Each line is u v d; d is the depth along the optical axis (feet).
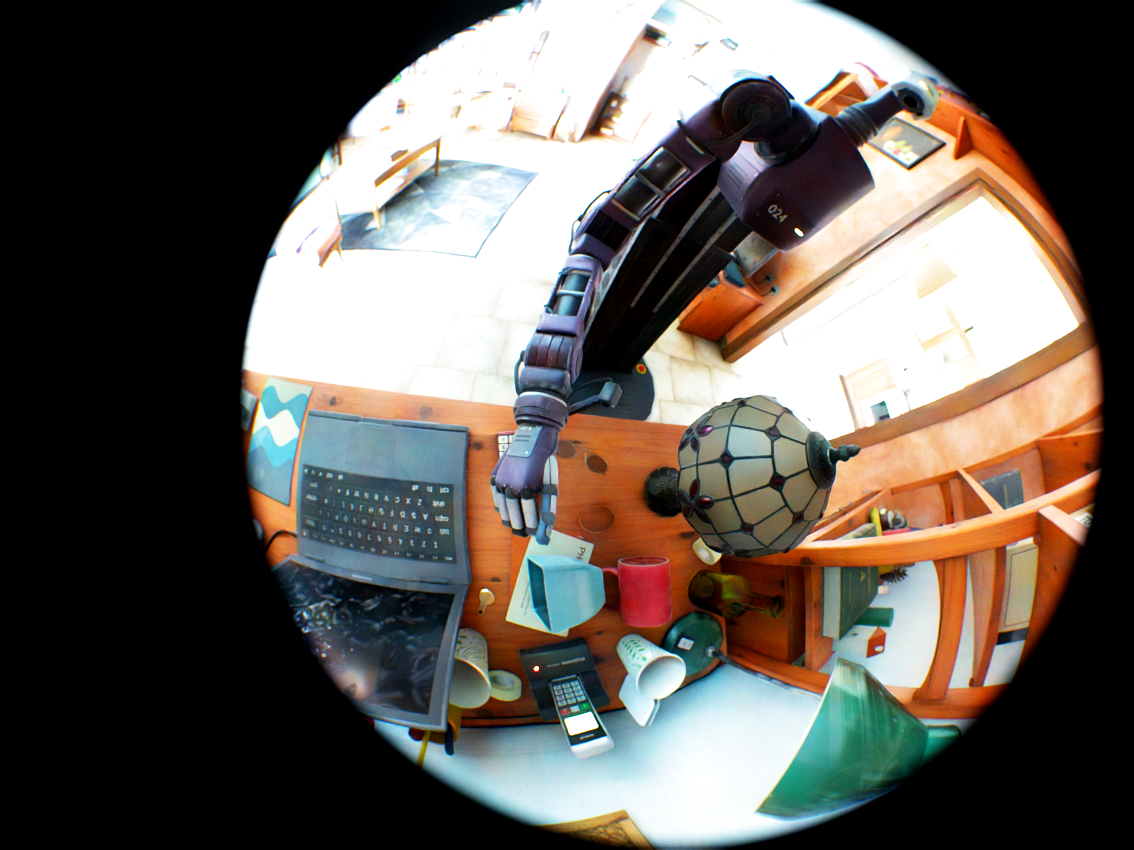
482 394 3.087
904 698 0.345
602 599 0.895
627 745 0.554
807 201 0.874
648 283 2.072
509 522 0.675
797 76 2.103
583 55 2.998
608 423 1.463
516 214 4.328
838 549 0.913
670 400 4.938
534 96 4.017
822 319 7.422
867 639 0.869
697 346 5.932
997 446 1.409
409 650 0.262
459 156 3.670
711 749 0.515
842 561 0.879
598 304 2.294
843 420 9.997
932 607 0.974
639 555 1.282
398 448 0.733
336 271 1.513
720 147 0.680
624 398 3.464
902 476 2.581
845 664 0.282
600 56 3.215
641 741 0.590
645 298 2.272
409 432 0.787
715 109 0.508
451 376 2.864
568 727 0.418
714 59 3.382
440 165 3.218
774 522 0.667
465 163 3.749
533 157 5.378
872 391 9.724
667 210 1.422
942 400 2.166
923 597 1.173
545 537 0.621
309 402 0.422
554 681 0.696
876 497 2.131
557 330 0.904
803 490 0.665
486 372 3.205
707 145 0.668
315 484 0.364
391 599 0.399
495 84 2.931
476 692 0.406
